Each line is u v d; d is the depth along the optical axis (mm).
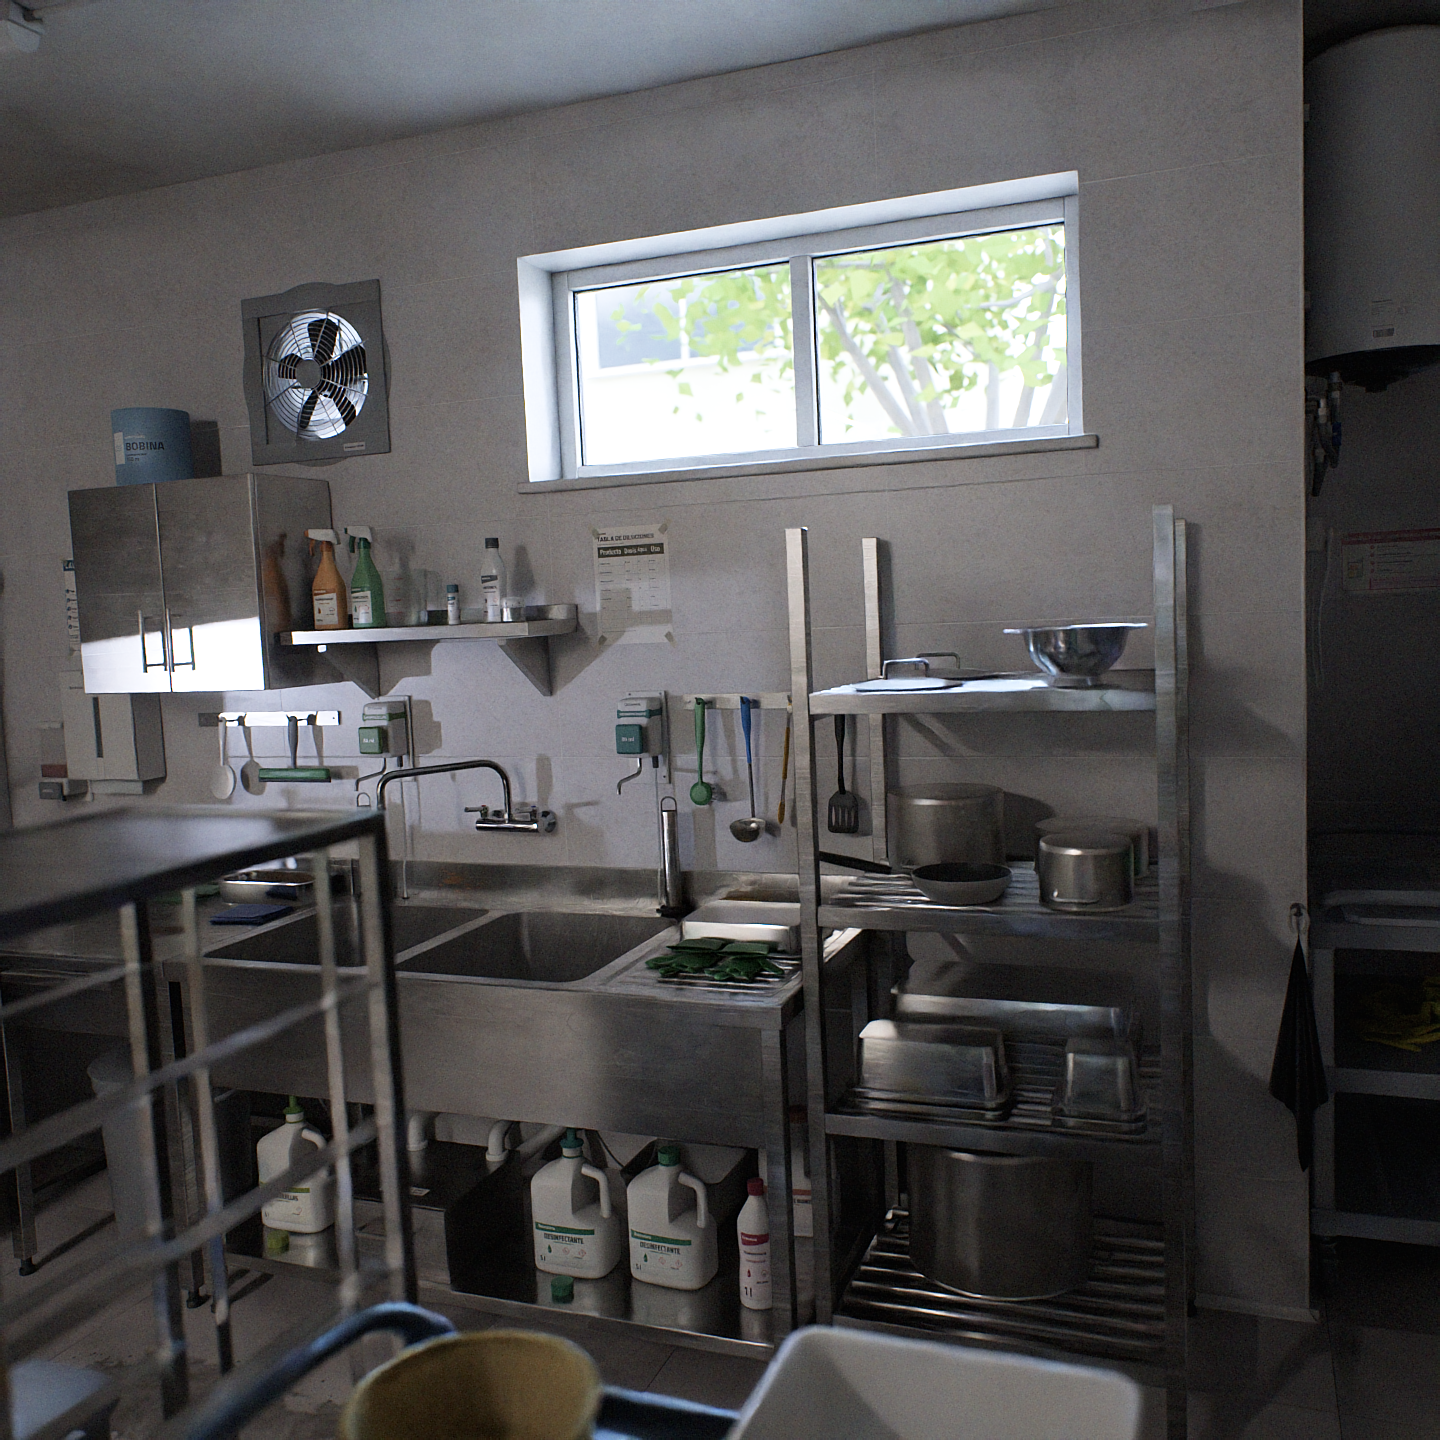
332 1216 3253
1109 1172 3077
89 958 3165
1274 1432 2555
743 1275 2788
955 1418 1130
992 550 3034
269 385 3727
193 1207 3191
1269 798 2872
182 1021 3163
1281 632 2830
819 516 3174
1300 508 2793
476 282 3445
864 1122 2607
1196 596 2885
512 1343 1280
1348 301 3006
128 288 3857
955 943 3156
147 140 3417
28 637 4133
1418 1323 2906
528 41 2927
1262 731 2863
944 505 3063
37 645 4123
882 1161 3277
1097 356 2910
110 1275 3384
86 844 1371
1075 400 3103
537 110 3331
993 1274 2700
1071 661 2425
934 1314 2678
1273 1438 2538
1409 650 4026
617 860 3462
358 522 3649
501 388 3449
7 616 4156
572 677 3457
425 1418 1250
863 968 3168
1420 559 3990
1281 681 2840
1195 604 2887
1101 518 2940
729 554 3266
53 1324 1105
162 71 2999
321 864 1535
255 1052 3049
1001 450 2985
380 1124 1512
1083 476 2947
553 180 3338
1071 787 3022
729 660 3293
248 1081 3066
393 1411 1227
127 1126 3357
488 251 3423
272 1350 1353
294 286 3649
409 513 3587
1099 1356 2488
